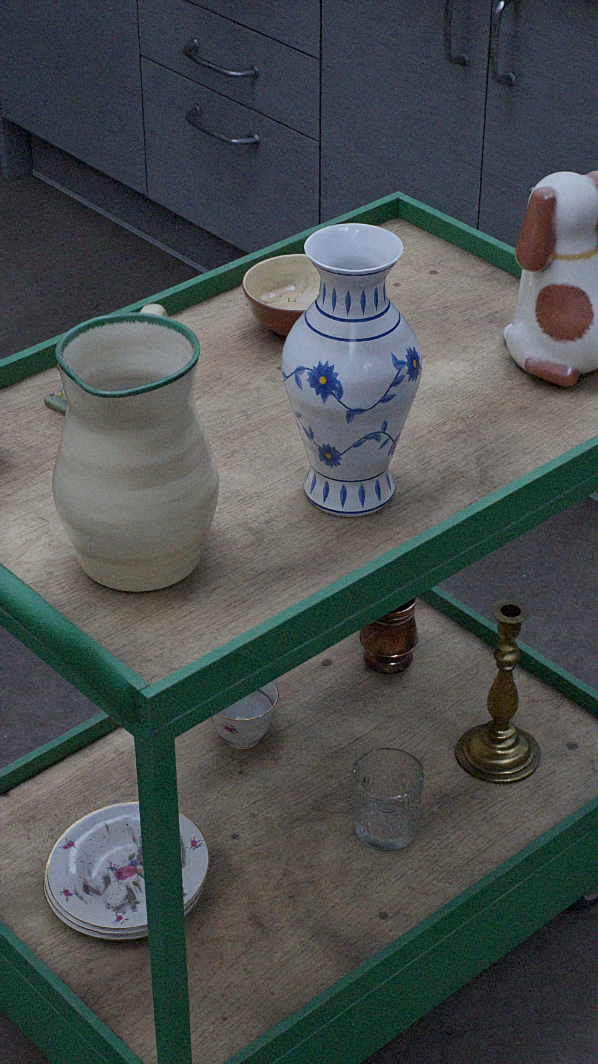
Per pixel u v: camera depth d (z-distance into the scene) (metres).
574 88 2.665
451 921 2.033
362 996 1.975
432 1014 2.255
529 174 2.803
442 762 2.239
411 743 2.265
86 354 1.601
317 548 1.699
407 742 2.266
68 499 1.594
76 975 1.985
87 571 1.652
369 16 2.927
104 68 3.539
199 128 3.309
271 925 2.039
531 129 2.762
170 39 3.344
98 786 2.208
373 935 2.028
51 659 1.613
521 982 2.293
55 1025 1.984
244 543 1.705
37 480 1.784
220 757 2.246
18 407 1.883
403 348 1.642
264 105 3.217
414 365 1.653
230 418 1.867
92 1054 1.935
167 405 1.541
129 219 3.809
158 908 1.656
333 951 2.010
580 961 2.318
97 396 1.502
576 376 1.895
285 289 2.022
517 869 2.083
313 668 2.373
